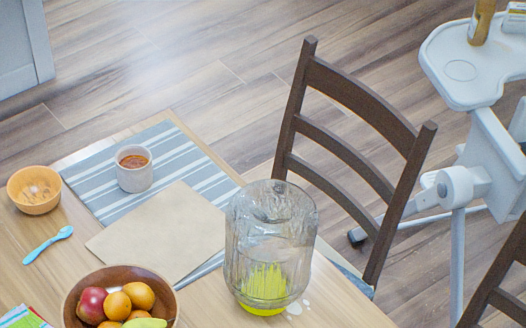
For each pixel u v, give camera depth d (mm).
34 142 2992
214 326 1601
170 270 1673
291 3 3464
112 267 1615
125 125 3039
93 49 3301
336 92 1851
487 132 1928
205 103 3104
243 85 3162
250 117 3056
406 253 2669
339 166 2902
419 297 2566
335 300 1633
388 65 3221
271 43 3309
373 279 2003
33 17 2954
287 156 2055
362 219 1951
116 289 1628
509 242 1572
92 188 1814
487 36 2047
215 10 3442
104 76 3203
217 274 1675
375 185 1865
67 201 1797
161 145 1892
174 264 1682
